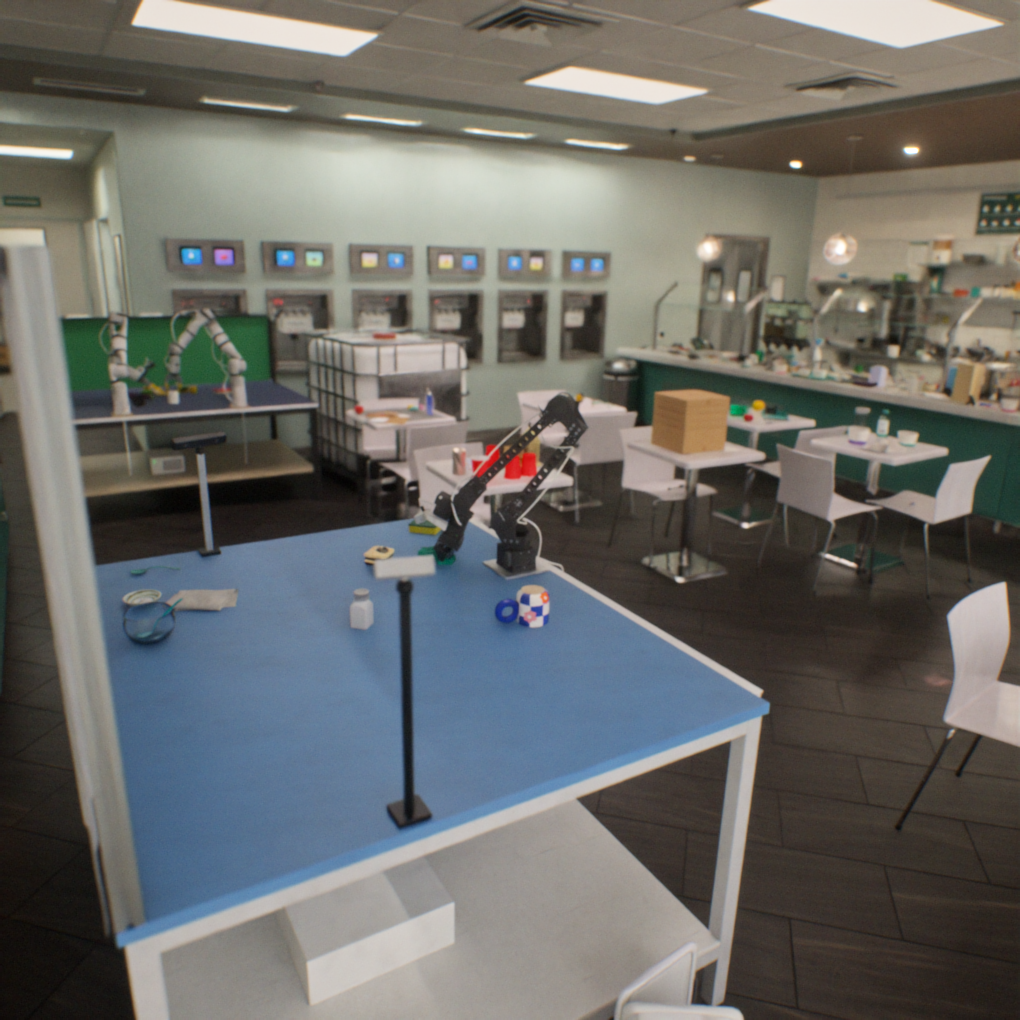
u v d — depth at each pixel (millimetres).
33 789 2755
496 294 8086
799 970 2112
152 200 6320
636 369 8674
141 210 6299
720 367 7690
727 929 1914
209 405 5752
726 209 9314
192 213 6490
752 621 4208
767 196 9582
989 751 3103
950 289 8697
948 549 5370
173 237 6465
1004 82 4991
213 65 5081
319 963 1703
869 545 5413
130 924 1125
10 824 2583
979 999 2034
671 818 2690
